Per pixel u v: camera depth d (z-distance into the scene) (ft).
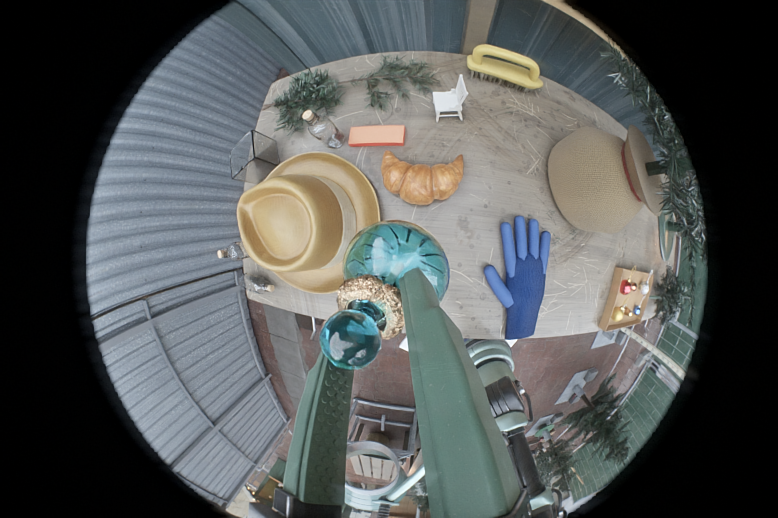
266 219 0.701
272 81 3.313
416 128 0.873
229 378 3.421
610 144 0.328
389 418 4.826
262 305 4.696
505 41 0.690
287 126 0.962
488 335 1.013
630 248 0.717
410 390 4.445
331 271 1.072
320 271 1.082
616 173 0.348
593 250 0.811
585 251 0.826
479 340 1.186
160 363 1.263
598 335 3.318
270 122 0.971
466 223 0.929
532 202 0.850
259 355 4.996
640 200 0.293
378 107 0.850
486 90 0.753
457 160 0.816
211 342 3.100
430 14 0.572
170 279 1.991
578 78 0.623
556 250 0.867
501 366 0.951
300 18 0.456
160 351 1.389
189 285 2.629
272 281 1.169
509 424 0.523
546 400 3.968
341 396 0.208
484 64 0.615
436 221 0.950
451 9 0.459
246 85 2.482
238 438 2.692
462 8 0.415
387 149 0.917
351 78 0.846
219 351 3.318
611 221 0.488
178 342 2.028
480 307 0.992
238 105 2.659
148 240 1.345
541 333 0.959
